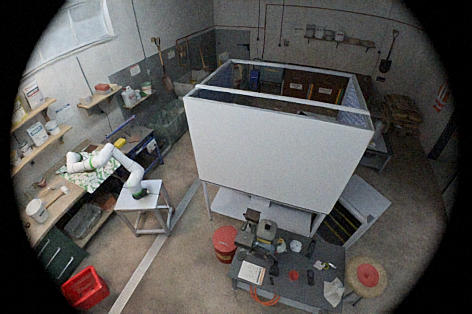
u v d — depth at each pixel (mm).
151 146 3079
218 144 1657
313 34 4584
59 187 2056
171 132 3735
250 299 1978
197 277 2152
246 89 5842
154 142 3126
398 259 2175
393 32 3793
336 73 1887
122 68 2941
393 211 2705
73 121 2401
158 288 2049
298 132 1320
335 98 4700
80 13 2136
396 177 3198
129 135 2902
